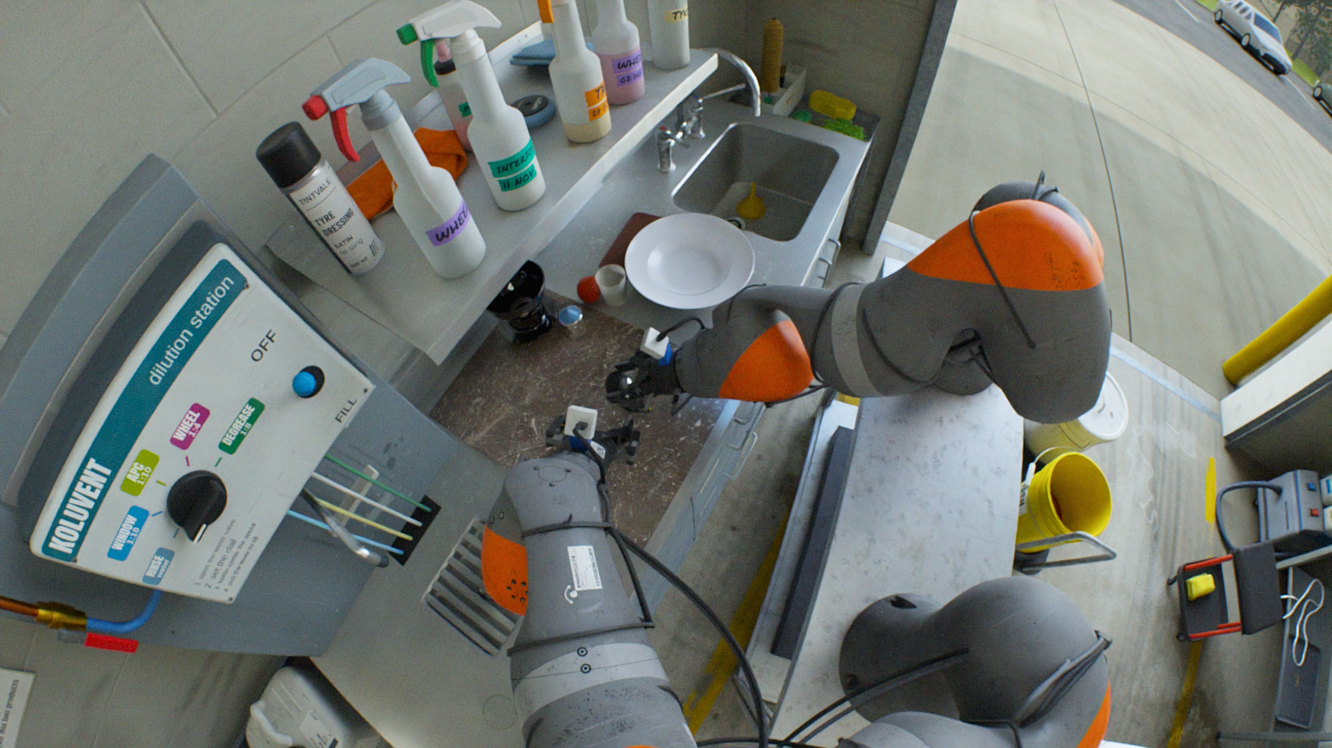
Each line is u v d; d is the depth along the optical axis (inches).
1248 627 32.12
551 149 24.41
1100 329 11.98
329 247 19.47
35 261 10.43
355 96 12.26
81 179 11.36
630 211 49.27
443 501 36.14
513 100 27.87
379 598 32.64
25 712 10.01
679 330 41.58
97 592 12.70
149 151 14.10
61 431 9.44
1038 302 12.61
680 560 56.30
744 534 66.92
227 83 16.17
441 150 24.26
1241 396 57.43
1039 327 12.82
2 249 8.60
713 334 26.89
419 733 27.61
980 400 34.99
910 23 50.92
